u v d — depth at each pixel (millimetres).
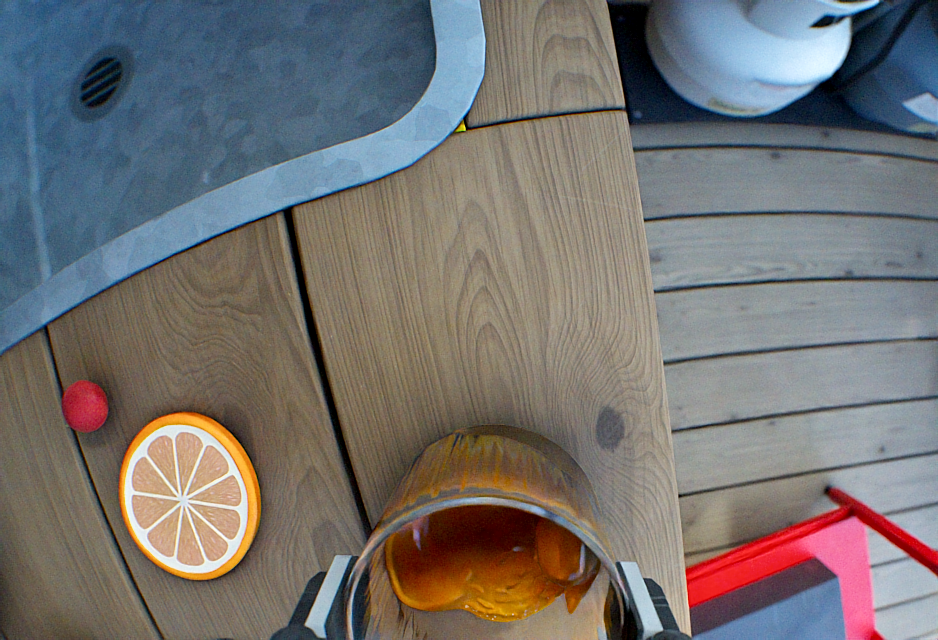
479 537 217
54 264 248
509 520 216
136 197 248
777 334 1052
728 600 1097
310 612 130
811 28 481
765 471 1183
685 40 567
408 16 236
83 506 195
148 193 250
